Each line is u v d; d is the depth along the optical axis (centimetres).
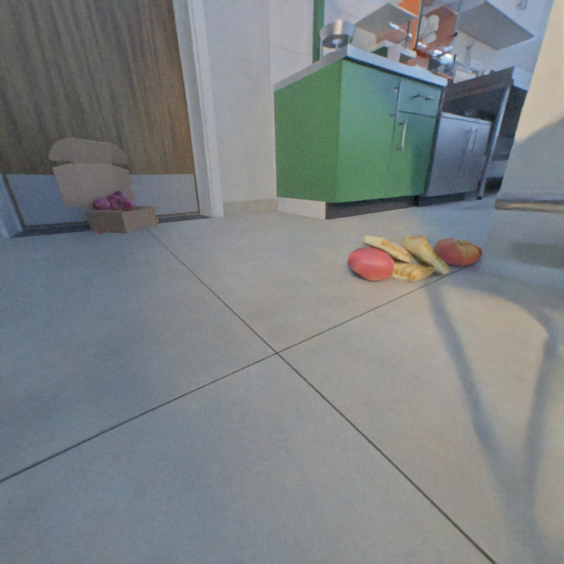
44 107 128.8
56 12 124.1
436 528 20.1
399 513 20.9
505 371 35.2
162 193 166.4
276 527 20.2
